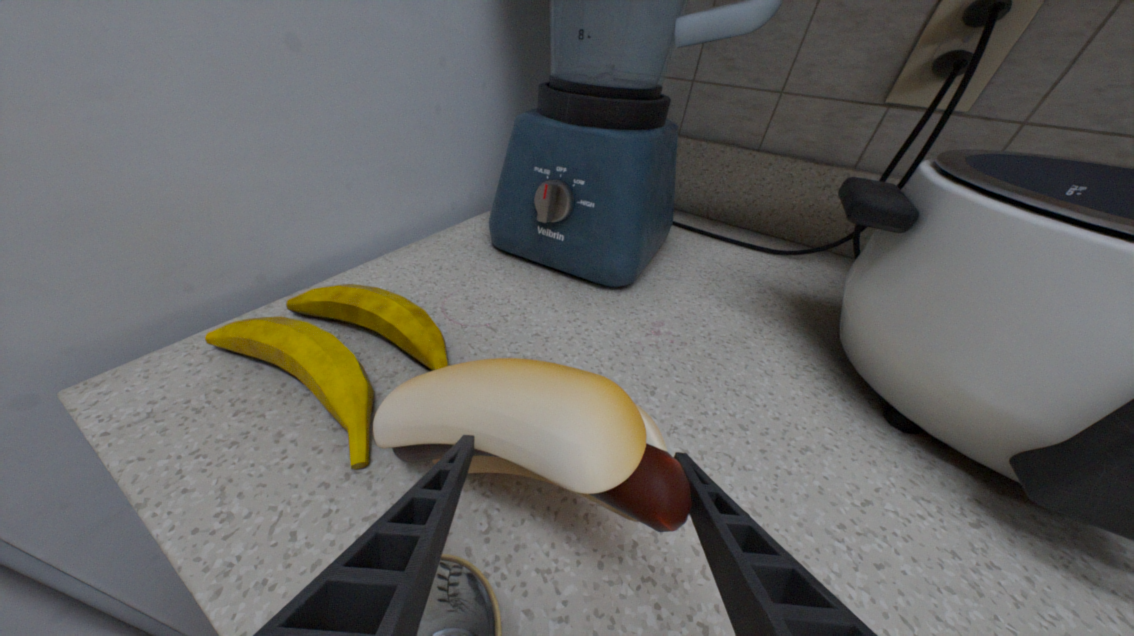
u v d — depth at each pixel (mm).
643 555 187
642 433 115
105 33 212
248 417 232
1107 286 163
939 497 225
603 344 312
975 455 226
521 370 135
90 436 215
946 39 364
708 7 451
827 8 400
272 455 213
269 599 162
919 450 251
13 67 194
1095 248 163
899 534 205
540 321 330
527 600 168
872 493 223
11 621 280
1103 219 164
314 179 333
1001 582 190
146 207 252
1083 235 166
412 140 400
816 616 75
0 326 222
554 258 383
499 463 175
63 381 252
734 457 235
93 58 212
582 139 325
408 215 434
